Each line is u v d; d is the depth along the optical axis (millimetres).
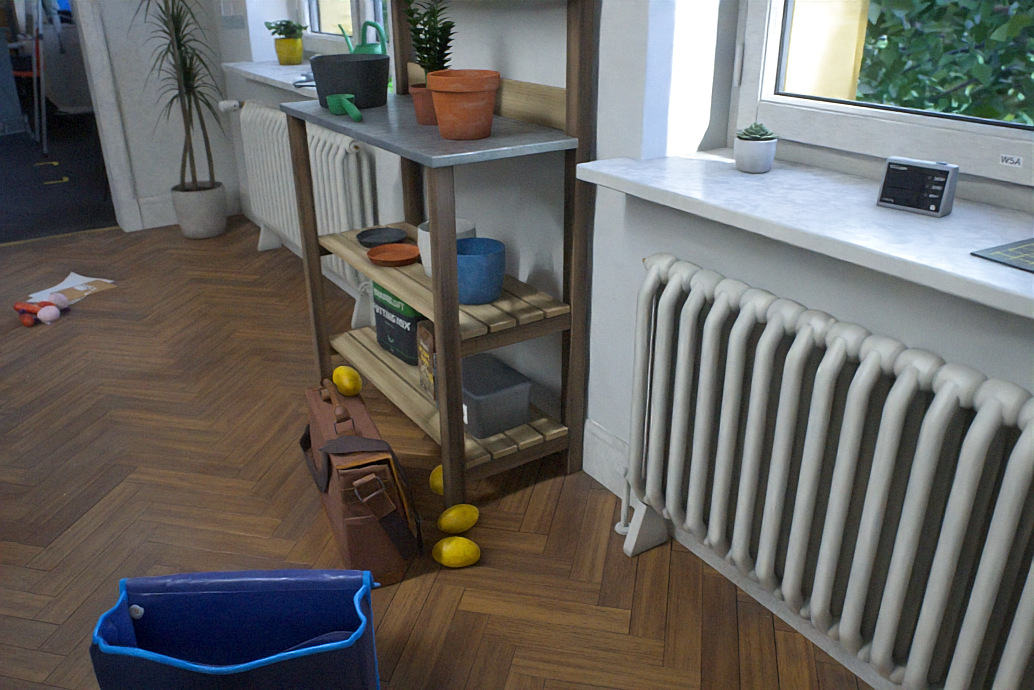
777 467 1383
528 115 1951
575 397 2051
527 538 1899
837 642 1538
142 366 2760
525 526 1940
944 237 1189
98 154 4732
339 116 2079
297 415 2441
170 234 4184
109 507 2025
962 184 1394
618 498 2039
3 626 1652
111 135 4045
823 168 1613
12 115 6388
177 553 1860
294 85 2941
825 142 1577
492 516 1977
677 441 1594
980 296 1026
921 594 1305
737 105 1766
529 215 2115
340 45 3437
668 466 1637
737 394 1438
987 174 1333
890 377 1229
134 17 3940
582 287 1939
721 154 1744
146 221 4276
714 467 1588
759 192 1441
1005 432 1090
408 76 2426
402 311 2357
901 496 1253
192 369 2735
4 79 6272
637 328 1612
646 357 1632
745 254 1526
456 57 2239
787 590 1429
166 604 1324
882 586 1325
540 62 1923
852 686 1492
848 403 1230
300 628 1345
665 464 1713
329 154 2827
